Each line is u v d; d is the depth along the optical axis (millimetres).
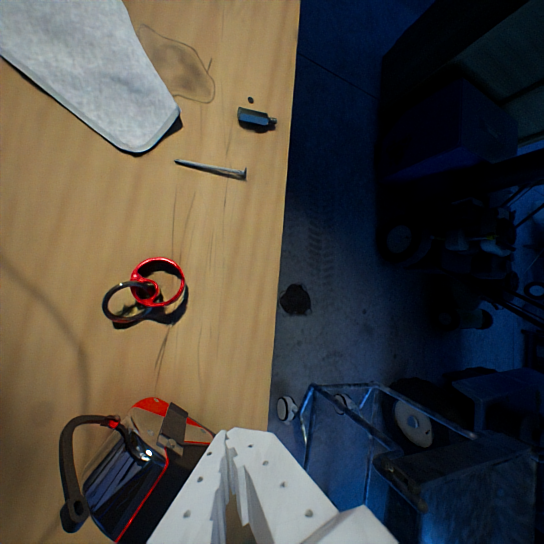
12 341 154
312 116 1344
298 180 1292
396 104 1488
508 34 1078
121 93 177
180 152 202
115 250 180
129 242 184
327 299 1359
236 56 226
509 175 1109
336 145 1417
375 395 1136
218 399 211
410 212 1453
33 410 157
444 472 544
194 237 205
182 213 201
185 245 202
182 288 183
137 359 184
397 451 616
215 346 211
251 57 233
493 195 1650
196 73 208
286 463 69
